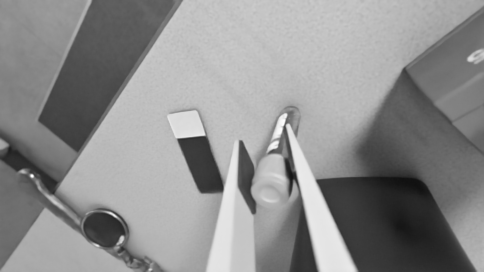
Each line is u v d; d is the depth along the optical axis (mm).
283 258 252
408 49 146
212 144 211
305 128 184
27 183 281
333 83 165
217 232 90
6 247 1459
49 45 1328
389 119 166
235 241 88
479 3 130
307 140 188
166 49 183
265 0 153
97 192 279
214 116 198
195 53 179
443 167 172
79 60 1320
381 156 179
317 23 152
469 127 108
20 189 1640
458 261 124
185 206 253
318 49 158
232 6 159
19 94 1544
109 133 234
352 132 177
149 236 292
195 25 170
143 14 1124
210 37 171
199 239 271
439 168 173
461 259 125
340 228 151
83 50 1287
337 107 171
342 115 173
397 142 172
